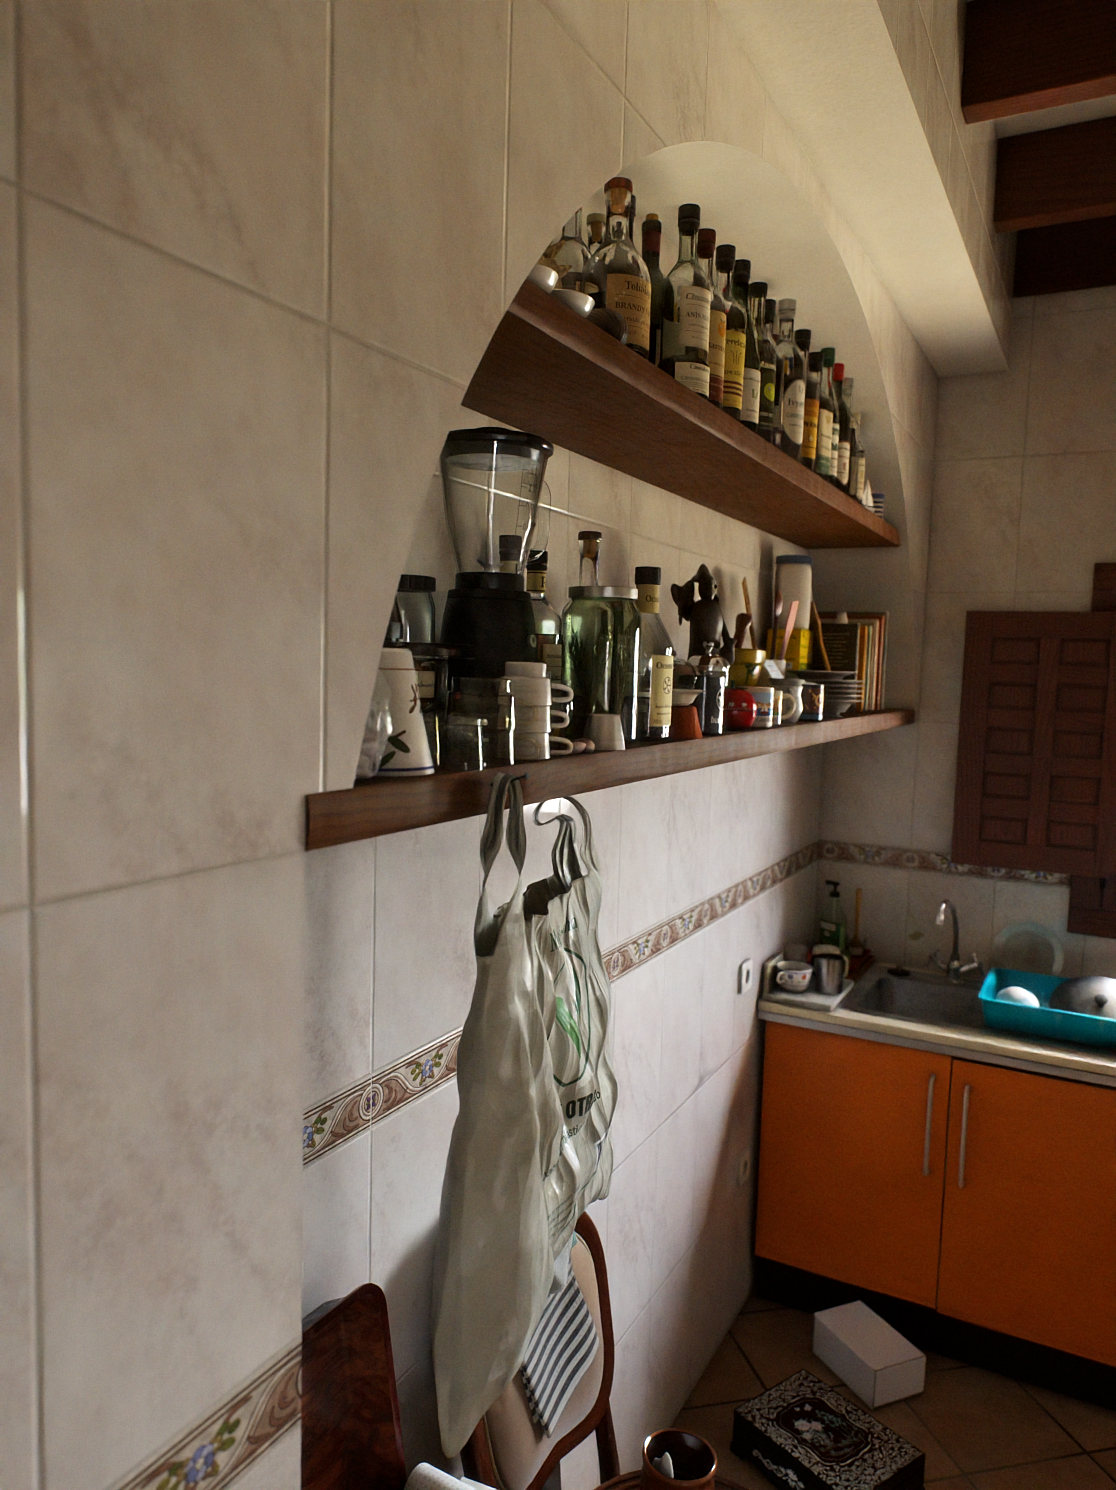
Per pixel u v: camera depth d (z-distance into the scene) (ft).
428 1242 5.022
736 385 5.627
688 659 6.642
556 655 5.201
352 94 2.621
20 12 1.851
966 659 10.164
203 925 2.373
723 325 5.393
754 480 6.476
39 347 1.926
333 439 2.646
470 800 3.310
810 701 7.185
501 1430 4.888
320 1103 4.246
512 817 3.438
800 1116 9.564
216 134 2.253
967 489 10.373
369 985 4.479
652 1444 5.188
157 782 2.231
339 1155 4.377
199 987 2.375
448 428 3.083
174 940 2.301
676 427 5.104
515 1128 3.336
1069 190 8.125
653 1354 7.850
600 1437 5.734
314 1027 4.181
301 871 2.649
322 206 2.554
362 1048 4.466
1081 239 9.680
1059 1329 8.631
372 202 2.716
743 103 5.061
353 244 2.662
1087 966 10.138
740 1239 9.672
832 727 7.466
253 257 2.369
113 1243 2.211
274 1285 2.665
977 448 10.305
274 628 2.507
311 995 4.152
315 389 2.576
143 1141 2.263
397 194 2.803
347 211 2.634
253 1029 2.536
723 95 4.824
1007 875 10.427
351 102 2.620
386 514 2.854
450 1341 3.260
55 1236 2.084
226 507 2.349
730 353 5.588
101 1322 2.197
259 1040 2.557
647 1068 7.354
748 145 5.161
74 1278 2.131
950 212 6.707
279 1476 2.732
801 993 9.678
